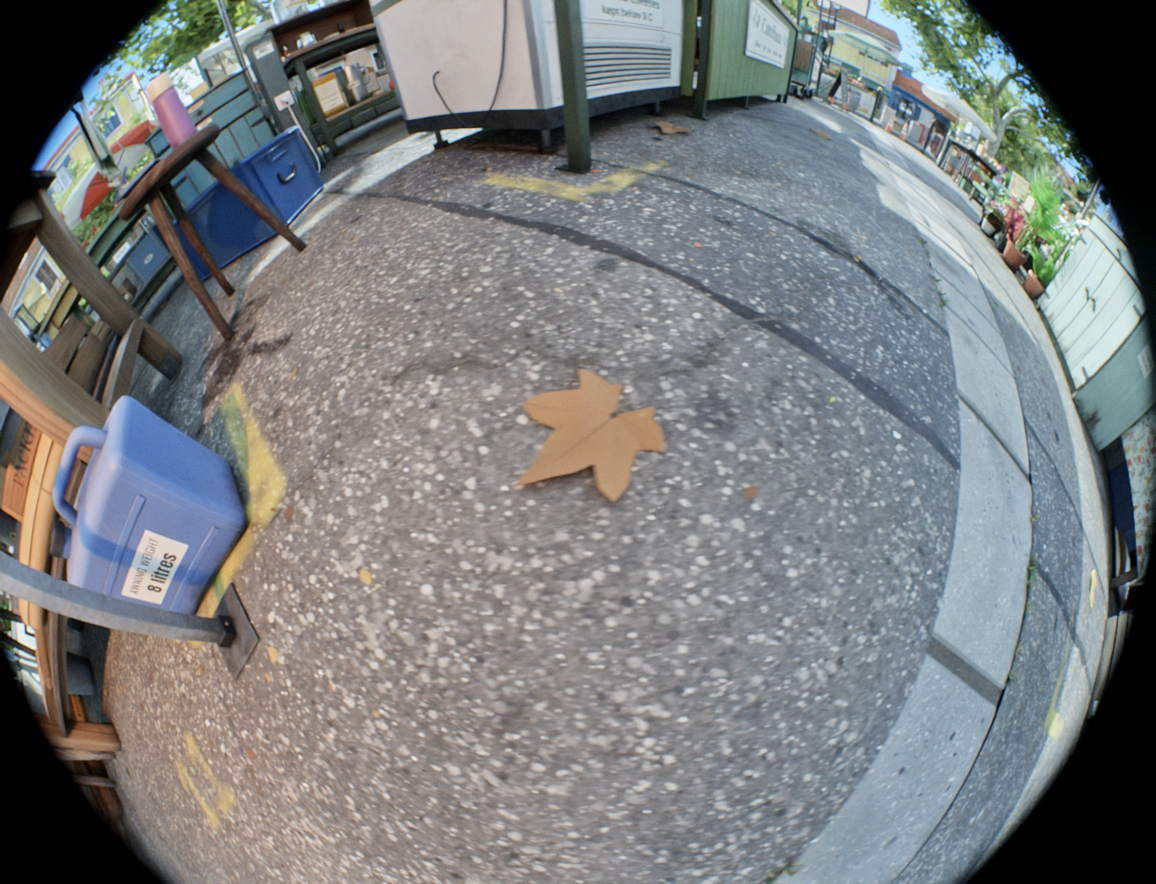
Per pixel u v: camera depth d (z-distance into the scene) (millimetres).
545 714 241
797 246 491
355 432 381
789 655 239
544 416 359
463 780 210
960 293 463
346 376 424
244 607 286
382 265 540
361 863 135
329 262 588
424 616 286
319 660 263
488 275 484
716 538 298
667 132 800
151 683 198
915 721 159
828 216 559
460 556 310
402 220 620
